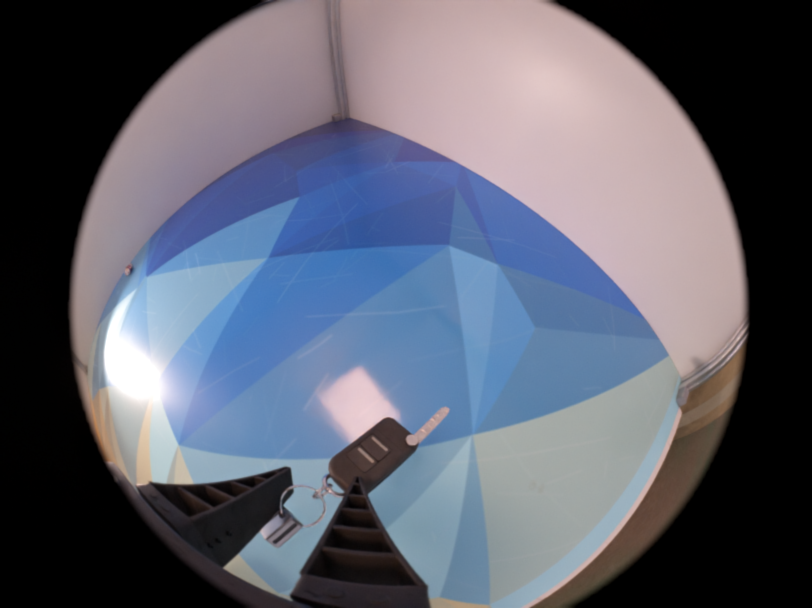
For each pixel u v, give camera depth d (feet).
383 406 0.883
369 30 1.054
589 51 0.294
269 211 1.447
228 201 1.582
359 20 0.952
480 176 1.591
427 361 0.967
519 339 1.003
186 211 1.630
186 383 0.877
